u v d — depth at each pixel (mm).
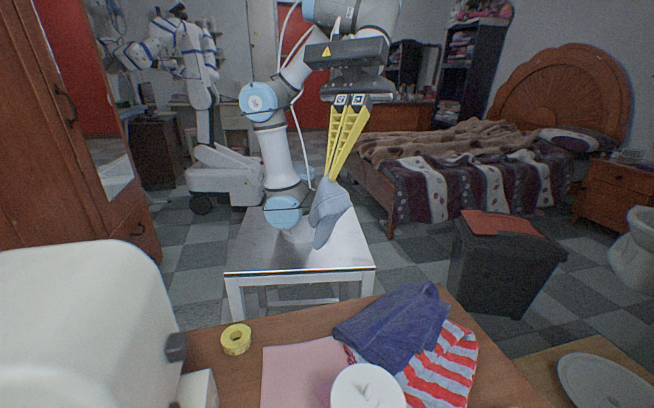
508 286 1325
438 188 1913
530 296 1315
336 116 441
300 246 786
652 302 1536
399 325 406
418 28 3943
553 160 2197
